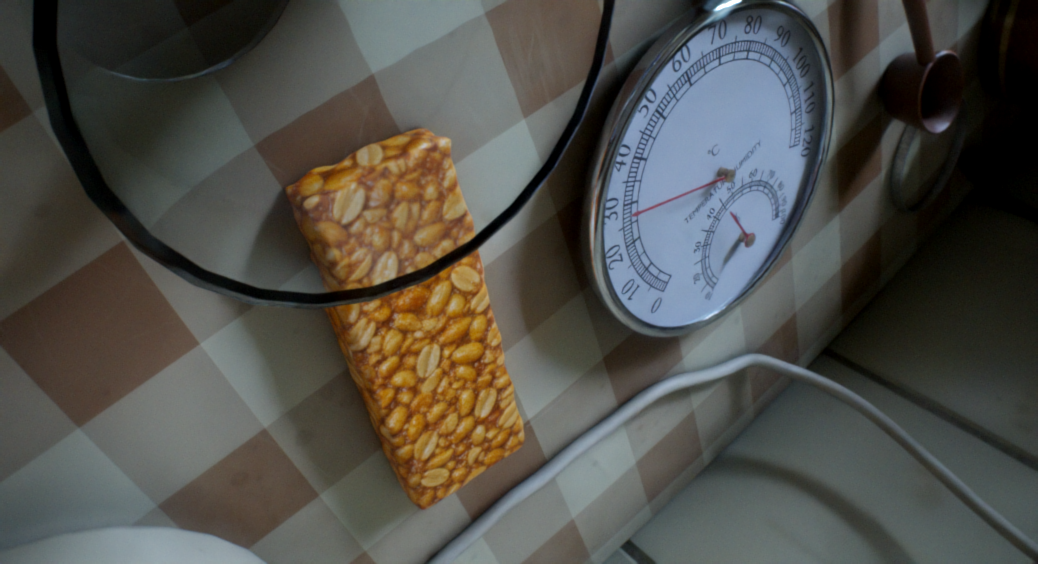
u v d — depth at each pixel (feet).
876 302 1.399
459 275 0.728
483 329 0.771
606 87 0.818
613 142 0.783
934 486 1.107
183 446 0.680
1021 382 1.183
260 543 0.770
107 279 0.590
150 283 0.612
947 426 1.172
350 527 0.834
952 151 1.374
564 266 0.878
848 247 1.262
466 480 0.840
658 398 1.051
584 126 0.820
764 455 1.242
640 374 1.039
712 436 1.220
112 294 0.597
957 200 1.480
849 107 1.112
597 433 1.005
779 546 1.119
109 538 0.613
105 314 0.599
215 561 0.654
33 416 0.591
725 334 1.128
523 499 0.957
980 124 1.424
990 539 1.021
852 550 1.078
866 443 1.198
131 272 0.600
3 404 0.574
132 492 0.666
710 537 1.164
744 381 1.214
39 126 0.524
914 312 1.355
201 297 0.642
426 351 0.740
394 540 0.882
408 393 0.746
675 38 0.785
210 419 0.687
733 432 1.257
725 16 0.814
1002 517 0.966
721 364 1.138
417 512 0.887
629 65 0.826
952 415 1.188
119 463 0.649
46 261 0.558
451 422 0.793
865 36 1.074
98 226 0.573
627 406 1.029
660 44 0.788
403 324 0.712
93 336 0.599
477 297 0.751
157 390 0.647
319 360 0.733
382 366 0.716
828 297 1.282
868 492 1.136
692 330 0.982
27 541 0.622
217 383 0.679
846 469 1.177
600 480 1.079
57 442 0.610
